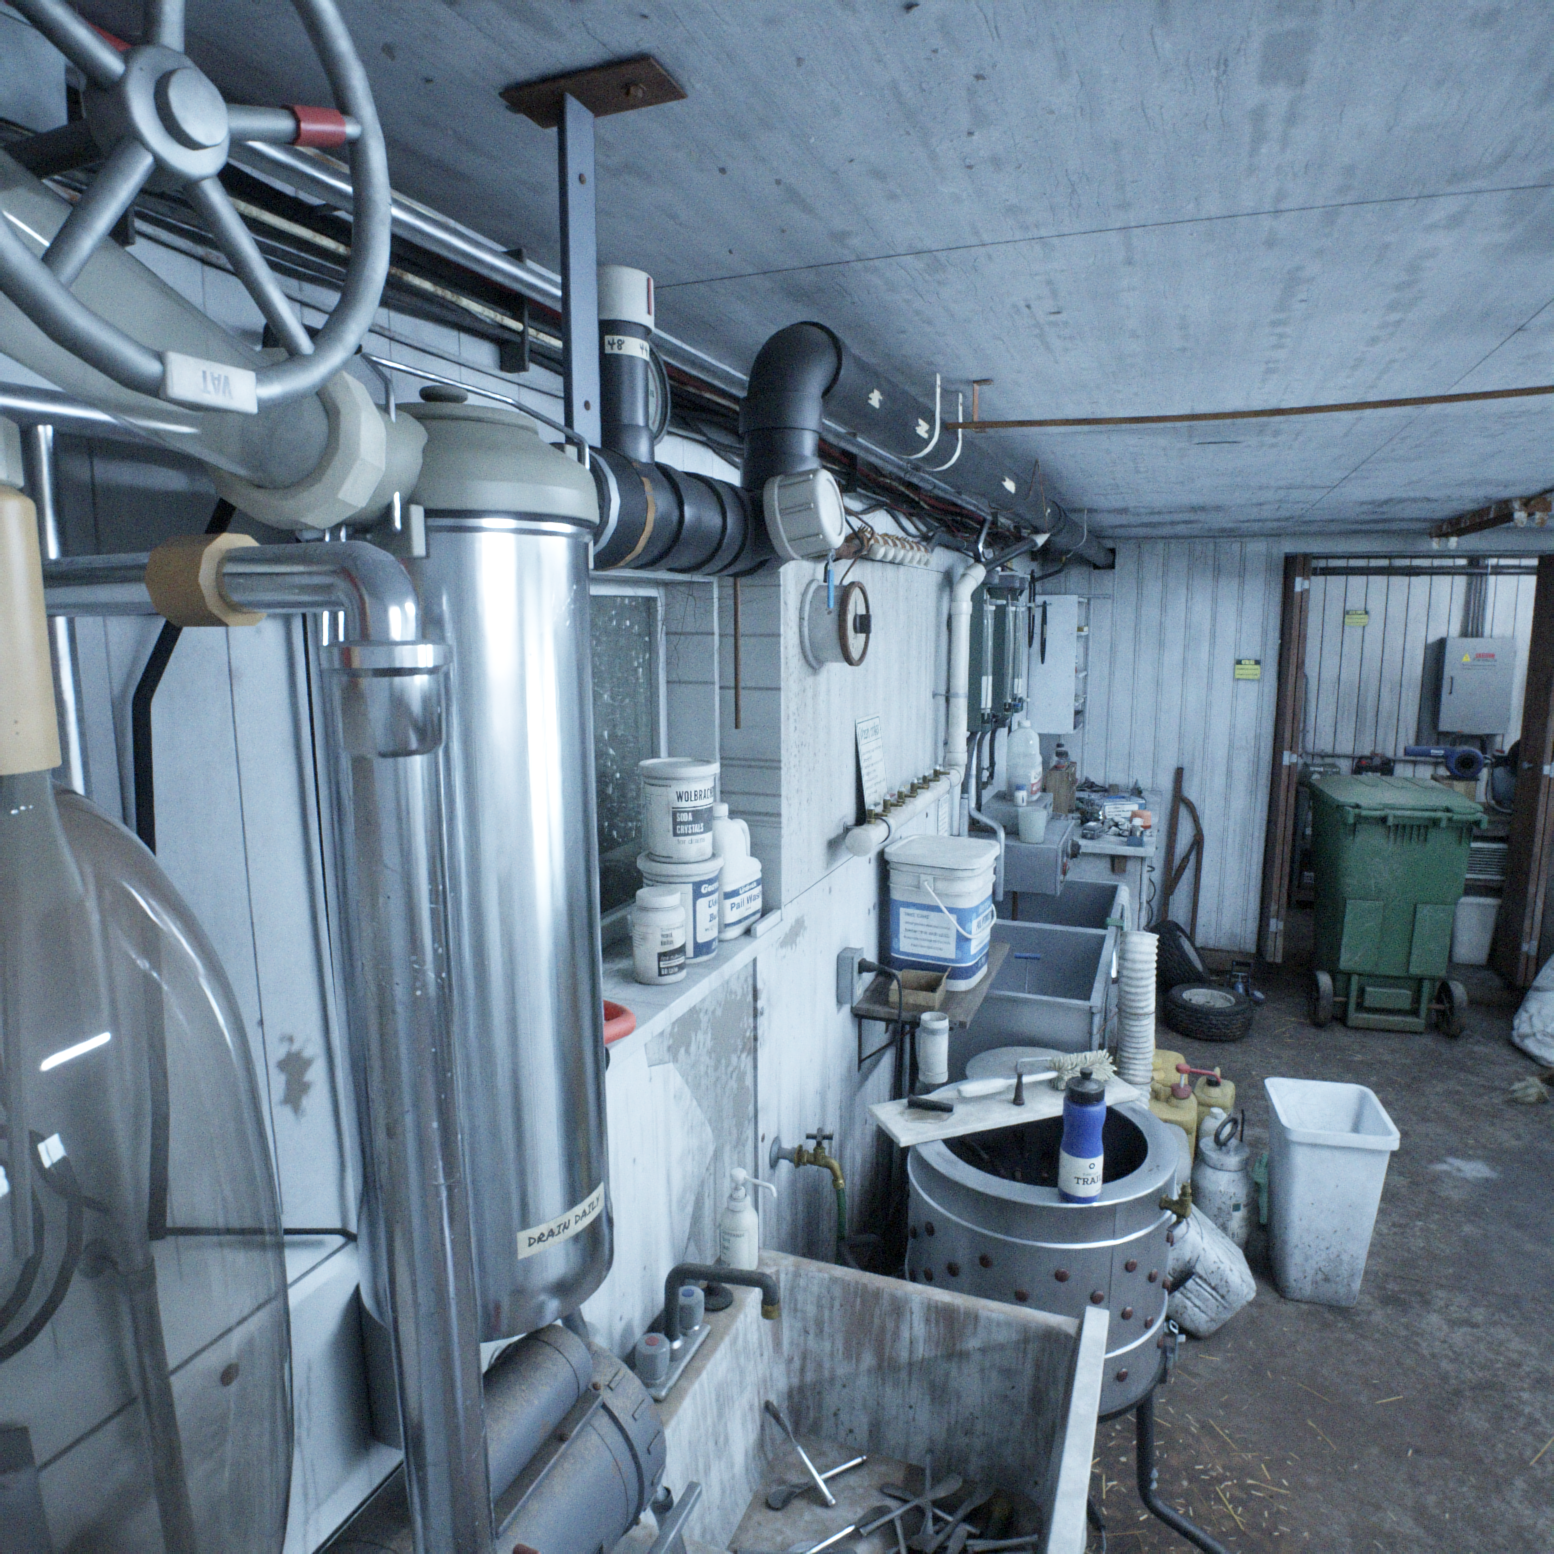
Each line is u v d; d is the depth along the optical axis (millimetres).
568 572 662
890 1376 1592
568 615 665
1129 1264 1784
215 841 801
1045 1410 1504
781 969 2019
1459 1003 4387
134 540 721
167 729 756
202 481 770
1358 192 934
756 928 1887
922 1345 1570
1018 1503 1506
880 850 2660
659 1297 1589
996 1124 2007
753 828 1991
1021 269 1166
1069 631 4936
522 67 723
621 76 726
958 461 1868
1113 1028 4189
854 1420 1620
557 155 869
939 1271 1896
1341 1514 2060
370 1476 996
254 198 793
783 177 920
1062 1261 1764
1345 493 3244
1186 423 2100
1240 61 711
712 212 1002
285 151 720
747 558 1071
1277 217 999
